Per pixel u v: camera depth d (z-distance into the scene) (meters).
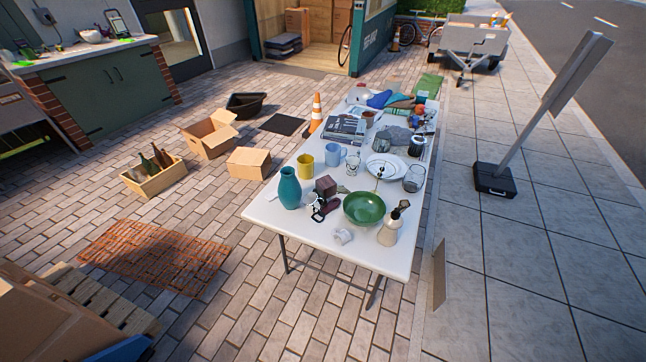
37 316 0.830
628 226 1.877
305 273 1.550
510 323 1.359
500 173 2.119
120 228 1.764
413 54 5.206
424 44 5.709
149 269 1.556
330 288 1.485
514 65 4.742
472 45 3.476
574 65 1.502
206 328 1.315
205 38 3.966
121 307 1.274
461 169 2.356
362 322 1.348
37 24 2.305
